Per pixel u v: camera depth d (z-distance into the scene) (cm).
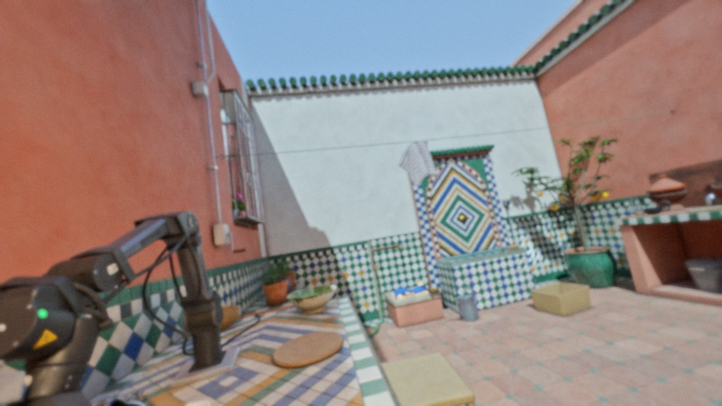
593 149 333.8
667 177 267.4
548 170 380.7
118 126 92.6
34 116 64.3
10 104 59.4
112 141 88.7
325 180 327.8
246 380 59.0
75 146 74.4
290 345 72.5
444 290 315.3
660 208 239.2
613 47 297.3
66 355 30.2
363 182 335.1
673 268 256.9
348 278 315.3
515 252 302.1
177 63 145.6
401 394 92.7
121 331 80.2
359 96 350.4
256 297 231.1
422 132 357.6
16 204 57.7
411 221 338.0
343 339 71.5
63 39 75.5
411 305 277.2
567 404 131.3
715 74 227.4
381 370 53.5
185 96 149.6
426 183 340.1
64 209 68.4
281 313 116.5
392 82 355.3
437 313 280.4
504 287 293.9
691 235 256.7
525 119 386.6
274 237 309.1
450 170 348.0
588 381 145.5
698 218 208.2
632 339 180.2
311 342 72.1
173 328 65.9
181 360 78.2
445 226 336.1
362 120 346.4
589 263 291.0
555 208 310.0
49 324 27.8
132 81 104.0
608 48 302.2
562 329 211.4
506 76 385.6
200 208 147.9
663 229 261.4
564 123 366.3
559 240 367.1
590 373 152.0
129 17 108.2
